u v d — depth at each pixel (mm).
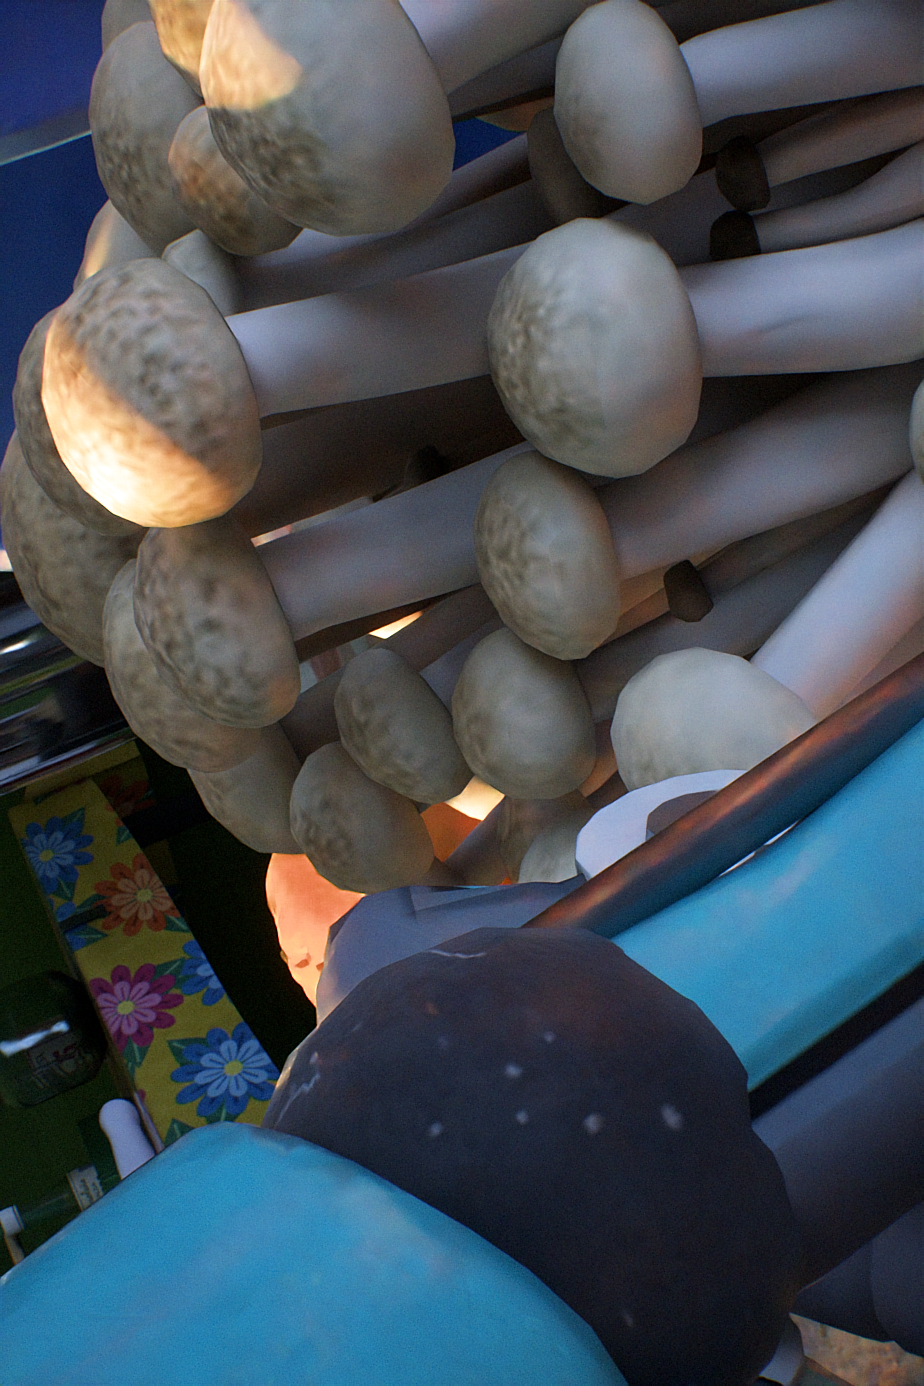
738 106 169
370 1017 77
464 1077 74
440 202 214
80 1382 68
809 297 172
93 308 168
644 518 182
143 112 190
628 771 179
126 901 3112
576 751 189
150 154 191
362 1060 76
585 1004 76
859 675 181
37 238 355
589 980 76
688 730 175
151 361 166
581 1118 74
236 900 3592
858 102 186
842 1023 78
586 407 170
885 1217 80
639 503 182
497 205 193
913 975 79
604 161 167
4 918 3484
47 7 296
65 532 207
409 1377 68
